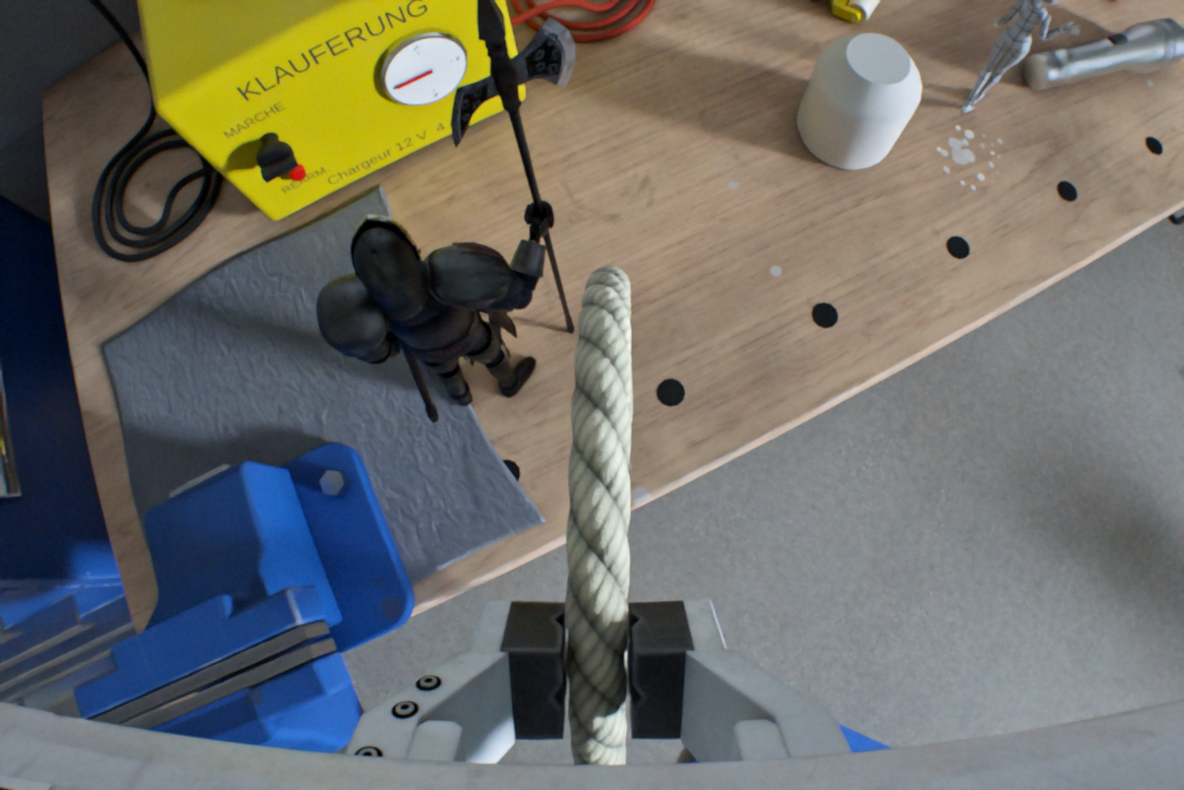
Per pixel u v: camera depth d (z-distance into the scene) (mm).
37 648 531
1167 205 416
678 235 432
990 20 464
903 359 402
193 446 419
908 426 1256
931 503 1217
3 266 561
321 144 398
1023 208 422
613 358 110
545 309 425
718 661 88
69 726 59
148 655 265
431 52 364
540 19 485
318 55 333
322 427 416
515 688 94
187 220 461
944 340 404
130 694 261
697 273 425
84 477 573
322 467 395
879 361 403
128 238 465
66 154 494
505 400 413
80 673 900
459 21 359
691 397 405
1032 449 1226
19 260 589
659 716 95
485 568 389
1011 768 53
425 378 419
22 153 566
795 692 80
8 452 424
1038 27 460
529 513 394
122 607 626
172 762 55
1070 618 1139
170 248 457
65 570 497
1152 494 1181
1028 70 437
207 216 463
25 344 558
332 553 382
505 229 441
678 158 446
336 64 346
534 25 477
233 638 265
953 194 428
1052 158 430
